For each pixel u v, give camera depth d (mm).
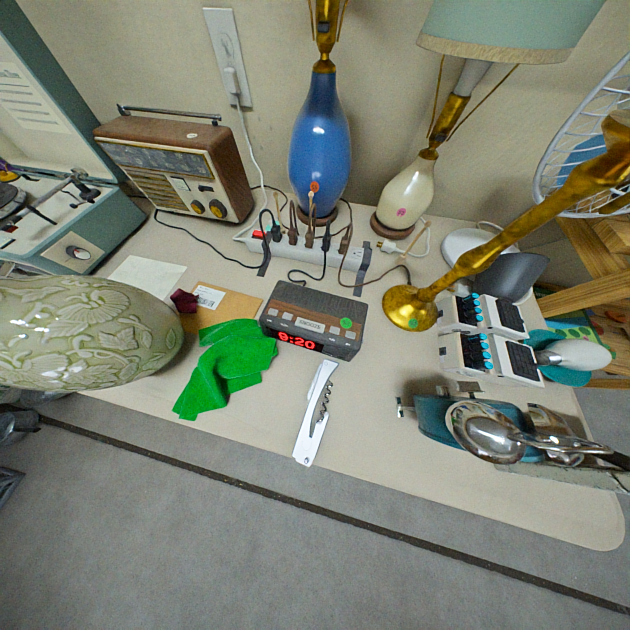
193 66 358
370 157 431
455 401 169
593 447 107
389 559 670
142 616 601
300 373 276
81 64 394
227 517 714
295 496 745
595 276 309
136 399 261
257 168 469
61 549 667
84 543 675
